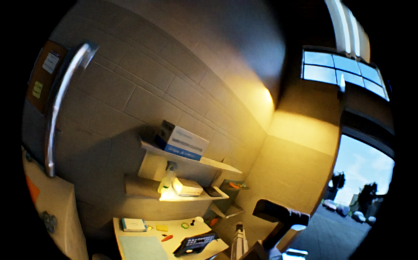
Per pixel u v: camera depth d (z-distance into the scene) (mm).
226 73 1067
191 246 669
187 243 638
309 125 1481
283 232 255
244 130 1491
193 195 914
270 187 1619
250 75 1301
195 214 1366
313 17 996
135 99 661
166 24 585
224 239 1671
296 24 1649
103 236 571
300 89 1742
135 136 724
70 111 368
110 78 510
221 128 1218
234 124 1331
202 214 1464
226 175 1516
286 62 2044
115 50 459
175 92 823
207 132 1117
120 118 628
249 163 1846
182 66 791
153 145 634
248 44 1146
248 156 1752
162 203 997
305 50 1891
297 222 249
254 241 1330
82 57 283
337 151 971
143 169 812
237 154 1535
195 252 727
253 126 1611
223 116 1190
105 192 621
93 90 456
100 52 394
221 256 1408
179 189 830
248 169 1890
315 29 1329
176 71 777
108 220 635
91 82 429
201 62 874
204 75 928
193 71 858
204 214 1476
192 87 898
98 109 514
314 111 1460
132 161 744
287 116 1821
